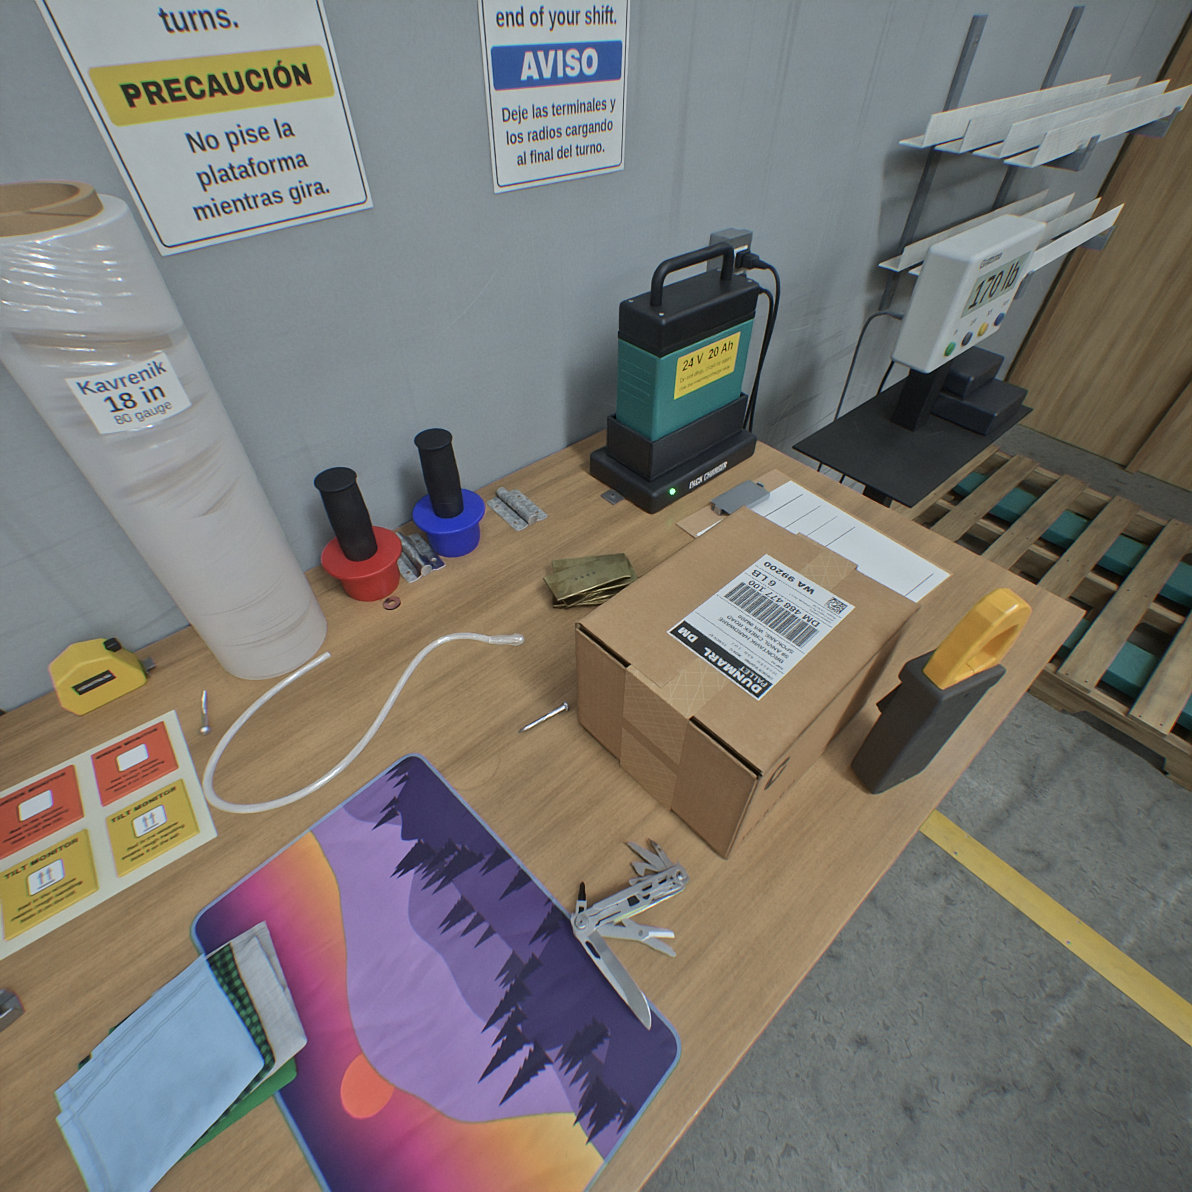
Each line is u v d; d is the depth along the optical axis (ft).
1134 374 8.006
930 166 4.466
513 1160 1.426
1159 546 6.802
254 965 1.659
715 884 1.860
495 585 2.735
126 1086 1.487
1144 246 7.367
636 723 1.862
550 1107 1.492
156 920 1.781
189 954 1.721
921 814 2.017
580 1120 1.476
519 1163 1.423
